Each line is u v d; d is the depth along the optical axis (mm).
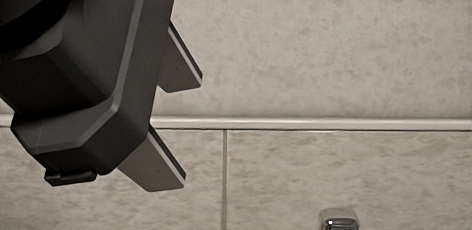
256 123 756
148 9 409
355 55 756
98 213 773
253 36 751
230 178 768
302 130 761
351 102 765
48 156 383
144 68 398
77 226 775
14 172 763
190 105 763
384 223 780
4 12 338
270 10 746
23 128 391
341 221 701
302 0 745
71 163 385
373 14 749
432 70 760
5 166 762
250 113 766
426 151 766
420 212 779
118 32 389
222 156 764
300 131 760
